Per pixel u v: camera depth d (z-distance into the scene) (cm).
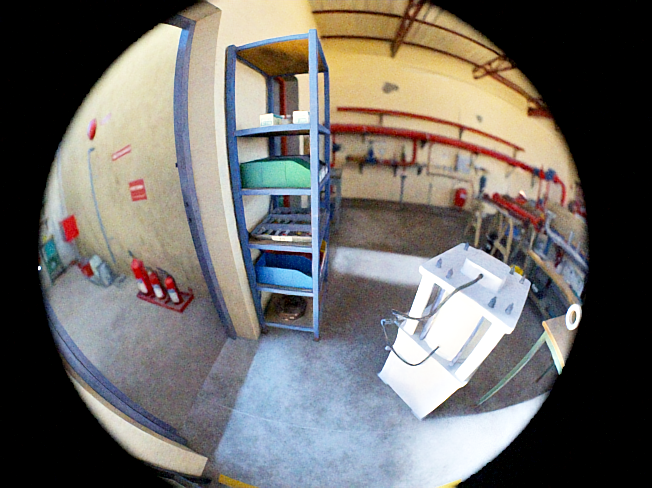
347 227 324.3
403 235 298.2
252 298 133.4
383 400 97.6
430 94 329.7
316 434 81.5
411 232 308.3
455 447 56.7
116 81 77.4
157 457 30.2
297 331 150.1
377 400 98.1
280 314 144.0
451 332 67.1
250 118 103.8
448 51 229.7
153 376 99.1
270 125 82.8
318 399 101.7
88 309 136.9
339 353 131.8
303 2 133.0
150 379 96.1
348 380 112.6
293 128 79.1
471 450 49.4
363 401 98.7
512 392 71.4
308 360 127.3
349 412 93.0
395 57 299.7
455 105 325.7
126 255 178.1
